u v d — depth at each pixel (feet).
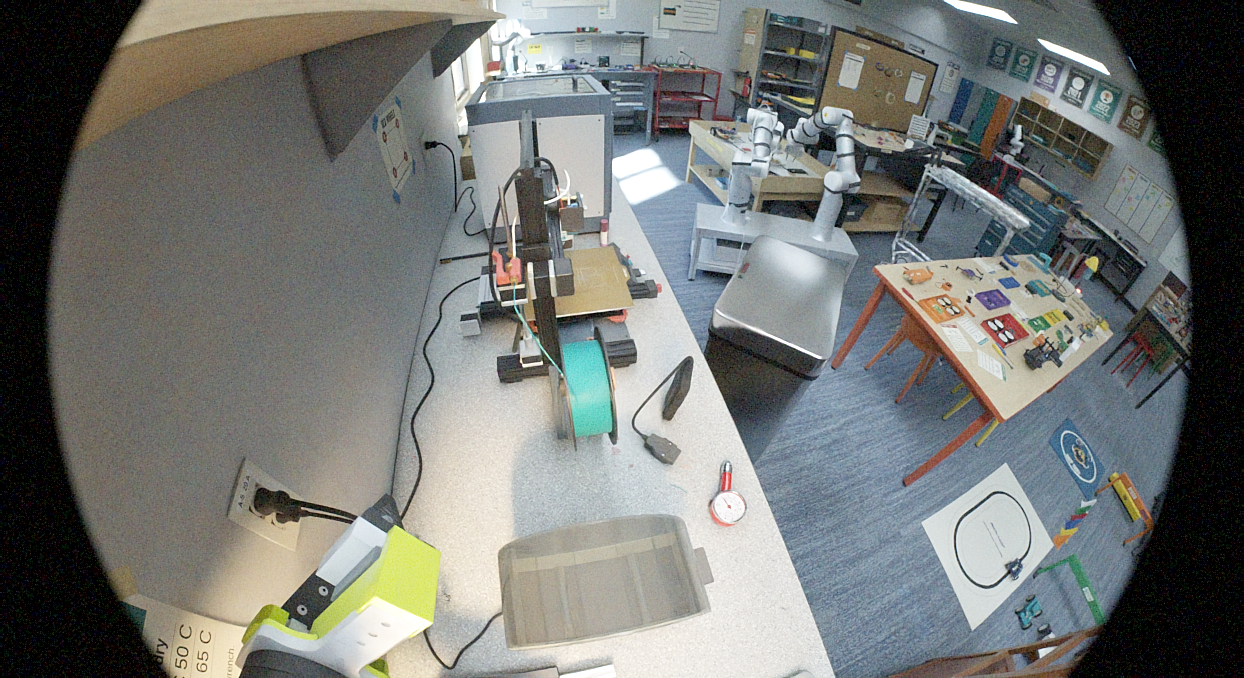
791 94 15.131
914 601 3.239
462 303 3.205
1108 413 4.822
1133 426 4.378
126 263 0.488
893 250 7.993
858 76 7.641
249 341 1.019
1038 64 10.375
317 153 1.513
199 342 0.767
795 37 13.171
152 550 0.418
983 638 2.607
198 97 0.674
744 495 2.058
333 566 0.355
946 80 14.986
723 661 1.387
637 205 10.131
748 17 12.170
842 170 6.062
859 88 7.898
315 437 1.354
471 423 2.360
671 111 15.061
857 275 8.244
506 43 9.556
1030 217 7.073
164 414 0.587
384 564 0.306
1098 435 4.460
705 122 10.207
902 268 4.745
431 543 1.769
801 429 5.259
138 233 0.524
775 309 2.866
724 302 2.904
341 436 1.576
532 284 1.810
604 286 2.775
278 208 1.222
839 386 5.841
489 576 1.678
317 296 1.532
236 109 0.878
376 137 2.256
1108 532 2.932
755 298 2.954
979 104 14.315
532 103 2.935
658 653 1.432
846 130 5.732
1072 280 9.524
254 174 1.044
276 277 1.213
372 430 1.920
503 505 1.979
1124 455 3.915
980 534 3.683
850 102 8.178
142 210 0.531
